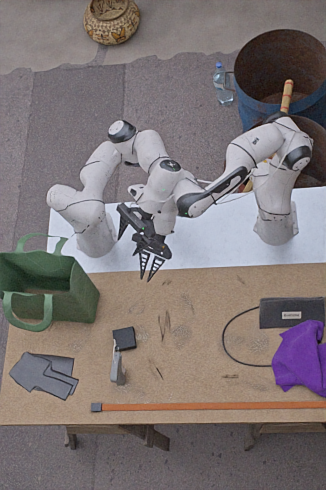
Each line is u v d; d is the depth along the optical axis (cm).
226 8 475.3
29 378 307.6
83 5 497.9
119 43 478.3
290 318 298.3
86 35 486.1
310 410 283.0
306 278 306.0
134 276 320.0
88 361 307.0
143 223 263.0
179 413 291.2
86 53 479.5
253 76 417.9
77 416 297.8
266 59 412.4
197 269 316.2
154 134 307.2
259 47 402.6
